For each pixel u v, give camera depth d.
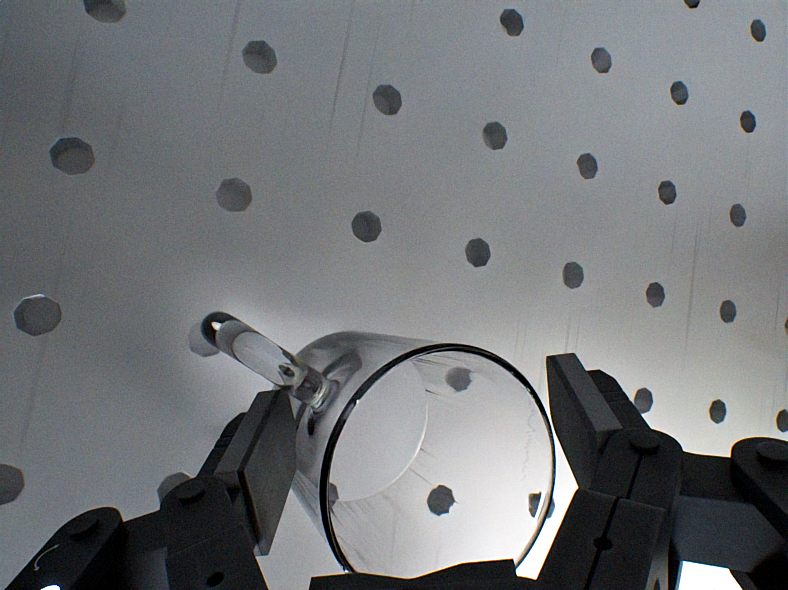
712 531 0.093
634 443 0.097
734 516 0.091
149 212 0.185
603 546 0.075
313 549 0.203
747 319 0.294
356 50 0.215
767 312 0.300
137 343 0.183
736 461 0.091
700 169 0.284
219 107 0.195
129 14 0.185
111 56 0.182
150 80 0.186
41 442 0.172
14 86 0.172
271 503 0.125
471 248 0.245
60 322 0.175
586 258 0.254
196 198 0.191
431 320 0.224
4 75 0.171
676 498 0.090
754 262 0.297
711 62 0.289
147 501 0.183
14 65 0.172
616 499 0.081
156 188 0.186
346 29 0.213
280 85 0.203
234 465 0.115
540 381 0.243
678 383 0.274
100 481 0.178
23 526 0.170
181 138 0.190
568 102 0.253
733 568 0.094
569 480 0.247
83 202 0.178
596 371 0.135
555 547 0.074
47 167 0.174
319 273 0.207
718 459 0.099
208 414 0.190
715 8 0.291
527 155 0.244
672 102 0.277
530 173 0.244
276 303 0.200
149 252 0.185
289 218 0.203
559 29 0.252
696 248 0.281
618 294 0.261
